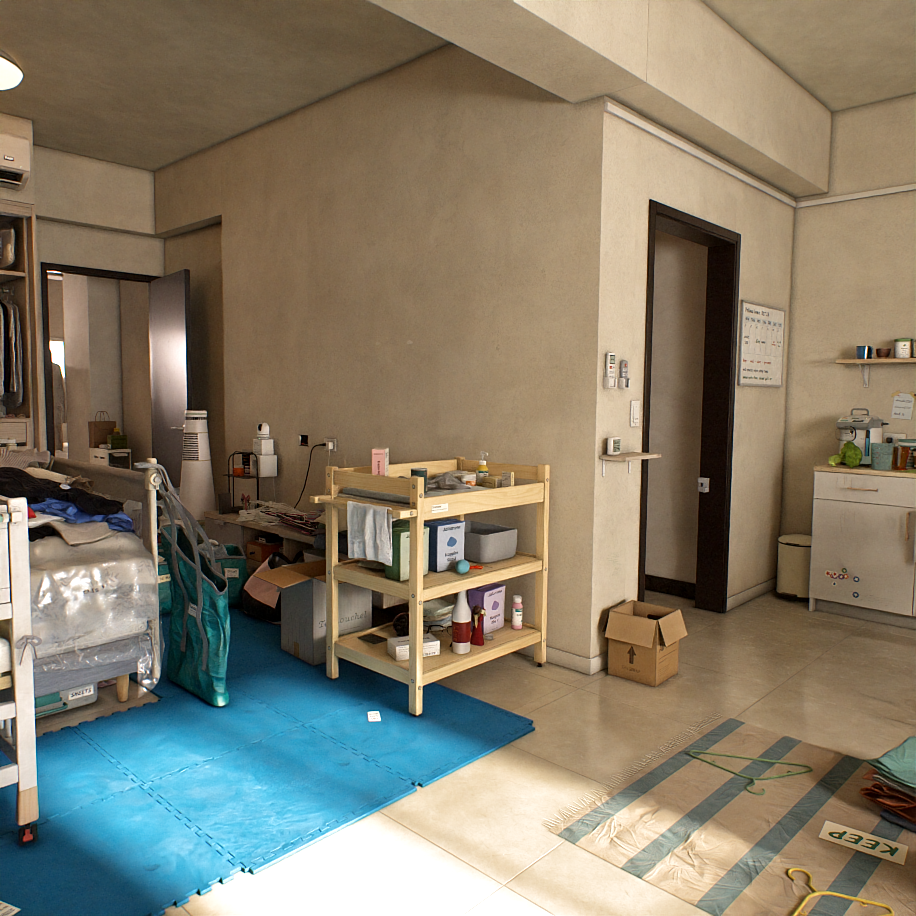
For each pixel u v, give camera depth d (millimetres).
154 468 3002
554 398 3411
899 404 4418
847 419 4320
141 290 6582
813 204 4672
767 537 4775
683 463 4618
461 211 3743
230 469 5403
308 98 4456
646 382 3534
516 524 3601
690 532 4609
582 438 3318
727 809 2257
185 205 5660
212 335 5740
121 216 5828
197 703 2968
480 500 3053
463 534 3211
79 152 5518
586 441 3304
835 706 3033
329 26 3577
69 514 2956
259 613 4028
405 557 2965
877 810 2261
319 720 2827
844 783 2417
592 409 3274
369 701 3009
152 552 3032
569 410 3358
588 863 1998
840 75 4056
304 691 3099
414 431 4058
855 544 4182
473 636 3222
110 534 2974
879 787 2261
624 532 3495
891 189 4375
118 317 6900
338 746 2621
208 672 2940
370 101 4168
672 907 1829
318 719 2835
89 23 3574
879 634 3967
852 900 1854
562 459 3397
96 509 3011
